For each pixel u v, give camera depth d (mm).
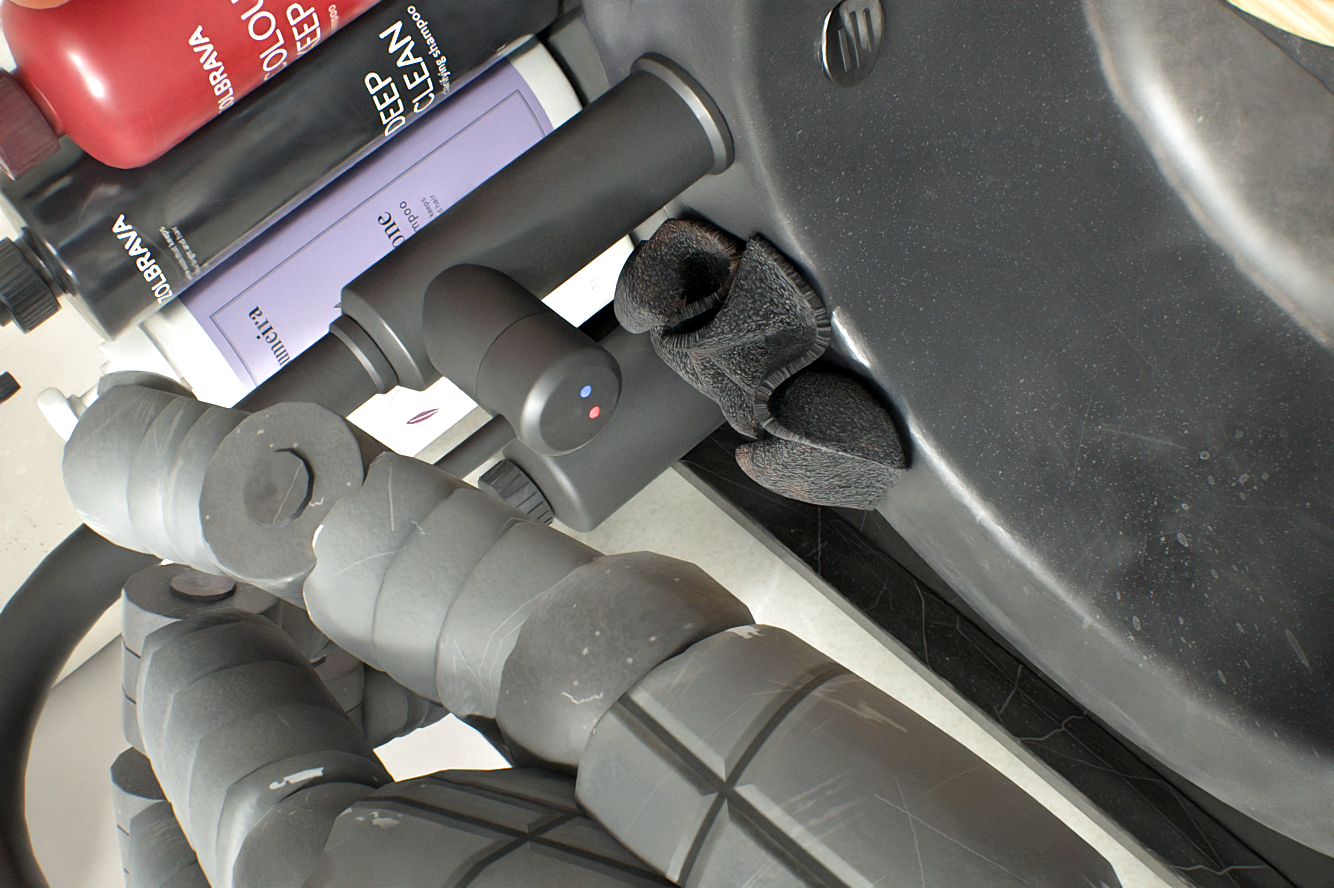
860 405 702
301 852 115
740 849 105
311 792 120
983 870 102
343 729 130
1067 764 764
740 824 106
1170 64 726
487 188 646
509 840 111
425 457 951
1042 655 754
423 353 627
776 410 703
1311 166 708
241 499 134
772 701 112
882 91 682
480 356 604
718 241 723
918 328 722
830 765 107
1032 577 718
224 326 711
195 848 131
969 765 110
